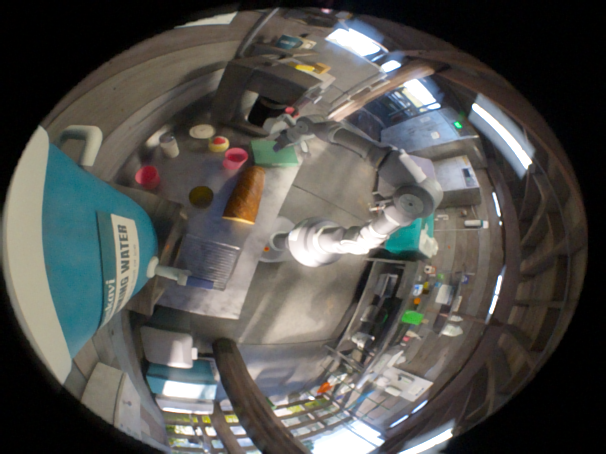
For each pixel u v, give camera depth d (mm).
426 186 228
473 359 590
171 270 246
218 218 522
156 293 357
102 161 172
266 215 605
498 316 671
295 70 238
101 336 240
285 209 1634
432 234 1860
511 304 580
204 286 261
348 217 2062
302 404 1552
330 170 1924
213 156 493
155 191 406
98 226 79
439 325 1334
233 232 549
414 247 1569
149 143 314
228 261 536
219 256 509
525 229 658
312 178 1789
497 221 1060
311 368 1878
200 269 490
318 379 1984
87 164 54
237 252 539
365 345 1743
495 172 994
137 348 620
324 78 429
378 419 693
